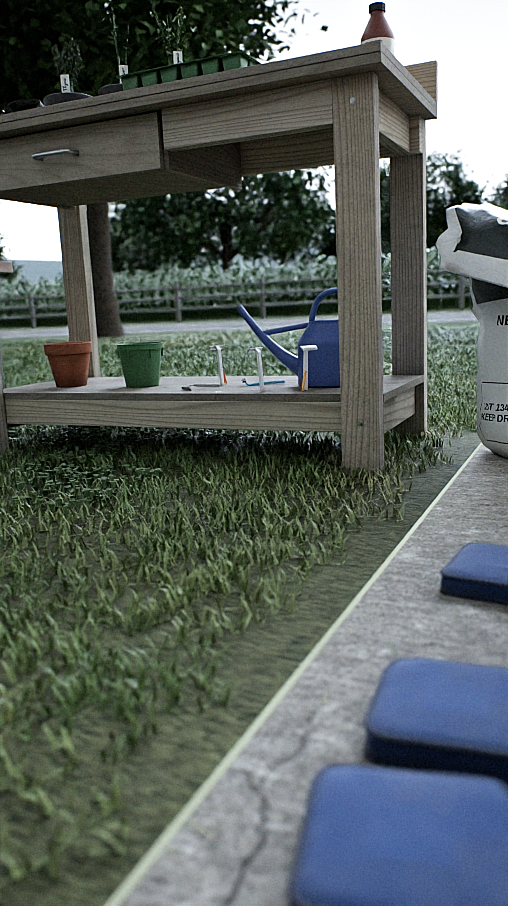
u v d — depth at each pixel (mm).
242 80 1594
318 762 647
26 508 1510
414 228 2003
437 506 1421
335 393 1741
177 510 1484
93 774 646
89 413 2034
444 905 448
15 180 1941
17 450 2196
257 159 2105
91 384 2267
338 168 1594
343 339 1662
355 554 1174
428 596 995
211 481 1658
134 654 832
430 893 457
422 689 694
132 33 8797
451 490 1533
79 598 1041
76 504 1517
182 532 1310
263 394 1811
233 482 1698
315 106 1589
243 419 1845
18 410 2134
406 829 512
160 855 546
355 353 1657
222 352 6233
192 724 716
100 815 593
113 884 520
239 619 951
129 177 1908
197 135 1711
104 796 616
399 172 1991
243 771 640
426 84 1946
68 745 670
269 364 4703
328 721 710
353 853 493
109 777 641
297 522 1289
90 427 2571
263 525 1348
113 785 605
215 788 619
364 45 1477
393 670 737
